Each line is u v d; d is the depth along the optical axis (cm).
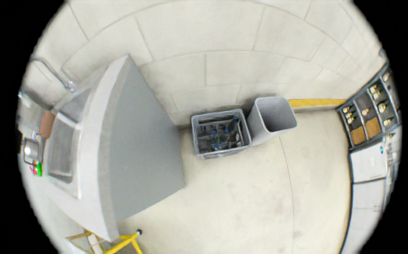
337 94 81.2
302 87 70.4
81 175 15.2
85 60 22.6
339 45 23.3
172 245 72.5
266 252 65.0
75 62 19.6
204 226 82.4
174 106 75.7
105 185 17.3
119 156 25.6
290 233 71.0
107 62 30.2
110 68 28.7
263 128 65.4
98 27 14.7
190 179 99.3
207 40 35.5
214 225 82.8
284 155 105.3
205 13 24.5
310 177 93.8
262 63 49.0
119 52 29.1
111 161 21.8
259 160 104.6
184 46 36.5
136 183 30.5
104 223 11.9
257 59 46.5
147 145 44.7
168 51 37.0
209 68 50.1
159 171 51.5
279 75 57.9
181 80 54.5
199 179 99.3
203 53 41.7
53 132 20.5
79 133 19.0
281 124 82.9
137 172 32.9
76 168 15.4
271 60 46.8
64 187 12.4
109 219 13.9
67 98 26.3
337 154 100.1
